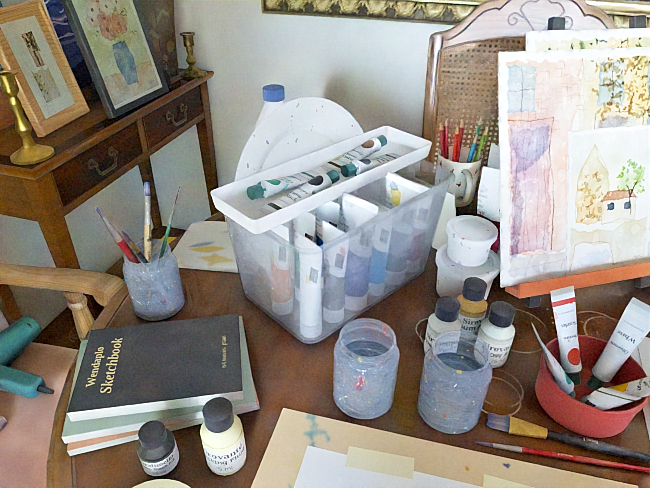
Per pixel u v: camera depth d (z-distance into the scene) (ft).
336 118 2.435
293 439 1.759
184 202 6.276
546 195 2.206
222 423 1.545
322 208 2.285
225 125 5.484
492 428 1.831
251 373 2.047
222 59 5.065
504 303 1.993
